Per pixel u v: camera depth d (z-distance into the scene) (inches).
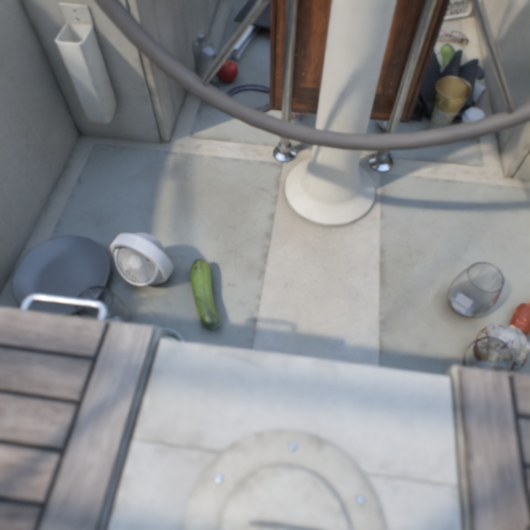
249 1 60.97
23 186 40.96
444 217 44.41
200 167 47.63
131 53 40.53
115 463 17.32
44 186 44.27
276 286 40.26
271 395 18.65
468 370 19.22
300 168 46.60
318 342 37.51
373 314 38.91
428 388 18.88
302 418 18.19
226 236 43.02
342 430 17.97
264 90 53.79
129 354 19.45
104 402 18.38
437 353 37.08
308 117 51.79
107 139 49.72
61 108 45.54
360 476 16.95
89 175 46.88
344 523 15.95
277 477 16.67
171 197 45.46
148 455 17.42
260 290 39.98
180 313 38.74
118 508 16.46
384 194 45.89
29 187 41.87
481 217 44.45
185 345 19.76
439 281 40.63
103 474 16.98
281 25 37.52
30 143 41.20
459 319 38.69
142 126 47.68
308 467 17.10
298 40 38.43
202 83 29.21
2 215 38.55
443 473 17.18
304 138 31.48
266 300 39.51
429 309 39.16
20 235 41.40
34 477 16.91
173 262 41.43
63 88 44.81
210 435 17.82
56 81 44.07
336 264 41.53
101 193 45.63
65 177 46.77
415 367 36.44
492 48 25.13
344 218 43.51
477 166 48.06
